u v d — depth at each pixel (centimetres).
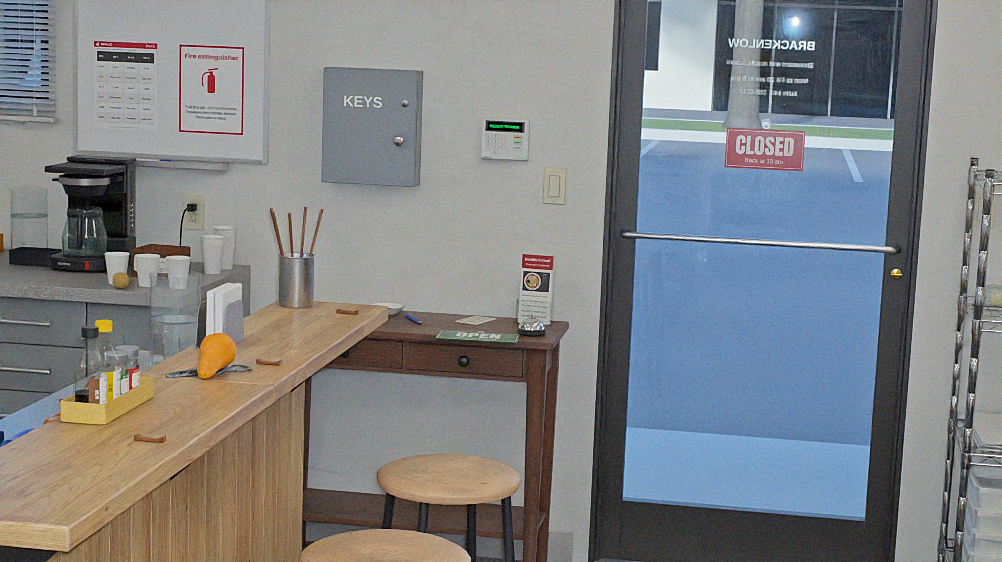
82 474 245.5
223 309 337.2
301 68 529.8
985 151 497.6
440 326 507.2
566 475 535.1
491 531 504.2
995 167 497.8
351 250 536.0
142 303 483.3
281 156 535.3
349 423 545.0
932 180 501.5
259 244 541.0
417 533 324.0
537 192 522.8
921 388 511.5
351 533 322.5
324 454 548.1
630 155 521.6
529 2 514.2
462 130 523.9
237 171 538.6
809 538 530.2
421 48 522.2
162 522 312.0
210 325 337.4
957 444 512.2
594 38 512.5
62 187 549.8
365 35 524.6
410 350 499.4
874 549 527.2
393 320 514.1
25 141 549.5
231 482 350.9
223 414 284.7
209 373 310.2
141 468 249.9
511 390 533.9
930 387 511.0
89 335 274.4
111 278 493.9
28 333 495.2
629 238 525.6
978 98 495.7
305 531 545.8
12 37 541.3
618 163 522.6
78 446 260.8
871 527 526.3
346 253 536.5
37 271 513.1
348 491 548.7
